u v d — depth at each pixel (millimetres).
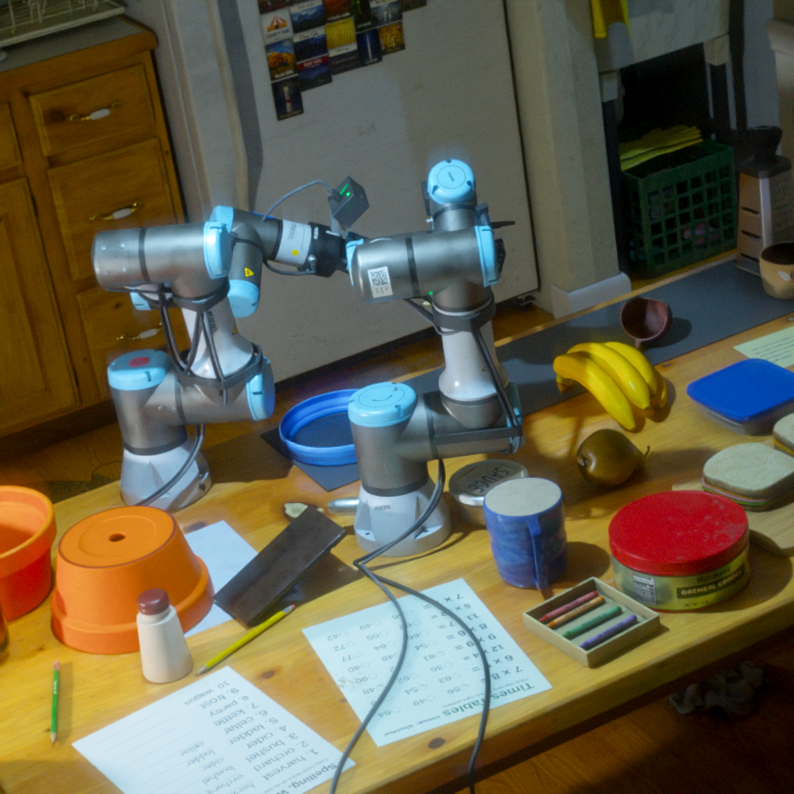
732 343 3143
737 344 3138
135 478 2923
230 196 4576
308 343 4803
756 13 5103
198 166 4556
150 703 2509
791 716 3531
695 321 3221
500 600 2602
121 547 2631
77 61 4428
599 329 3243
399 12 4614
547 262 5009
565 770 3487
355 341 4862
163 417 2878
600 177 4890
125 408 2881
